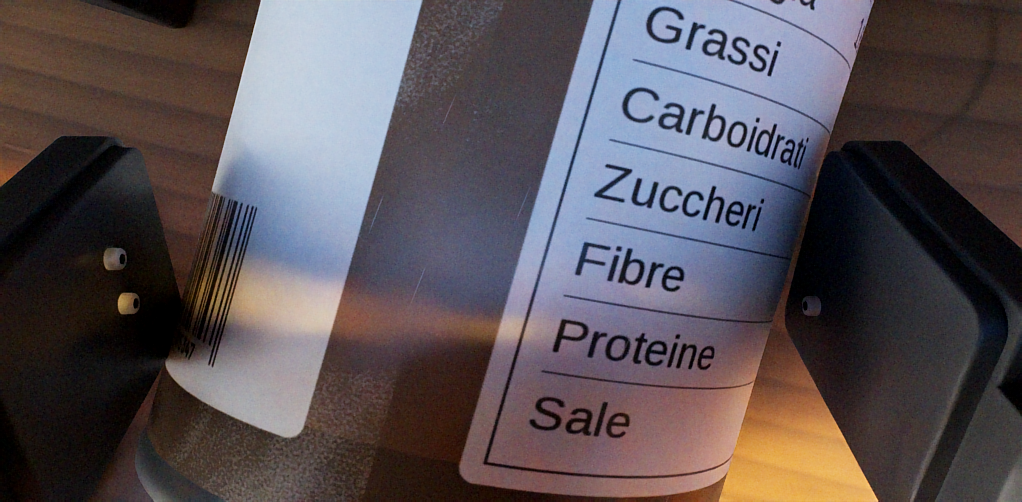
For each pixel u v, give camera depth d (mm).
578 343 87
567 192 86
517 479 88
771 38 91
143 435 112
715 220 92
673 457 96
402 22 87
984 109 149
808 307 103
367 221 88
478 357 86
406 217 86
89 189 87
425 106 86
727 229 93
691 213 90
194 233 169
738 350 100
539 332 86
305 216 91
